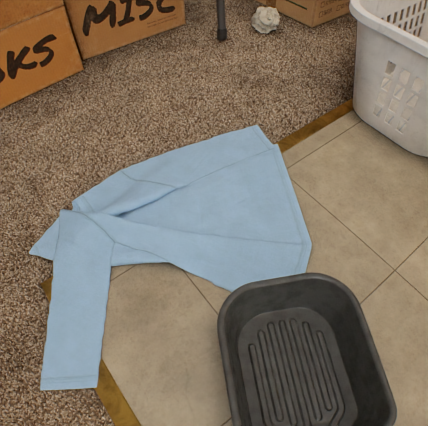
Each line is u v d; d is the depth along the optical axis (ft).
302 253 2.103
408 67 2.157
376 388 1.502
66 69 3.260
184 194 2.421
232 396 1.466
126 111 2.996
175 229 2.215
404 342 1.803
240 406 1.488
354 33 3.725
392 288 1.989
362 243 2.172
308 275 1.788
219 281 2.046
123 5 3.317
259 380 1.713
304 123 2.852
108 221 2.211
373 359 1.537
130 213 2.348
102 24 3.333
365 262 2.094
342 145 2.679
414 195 2.380
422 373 1.701
